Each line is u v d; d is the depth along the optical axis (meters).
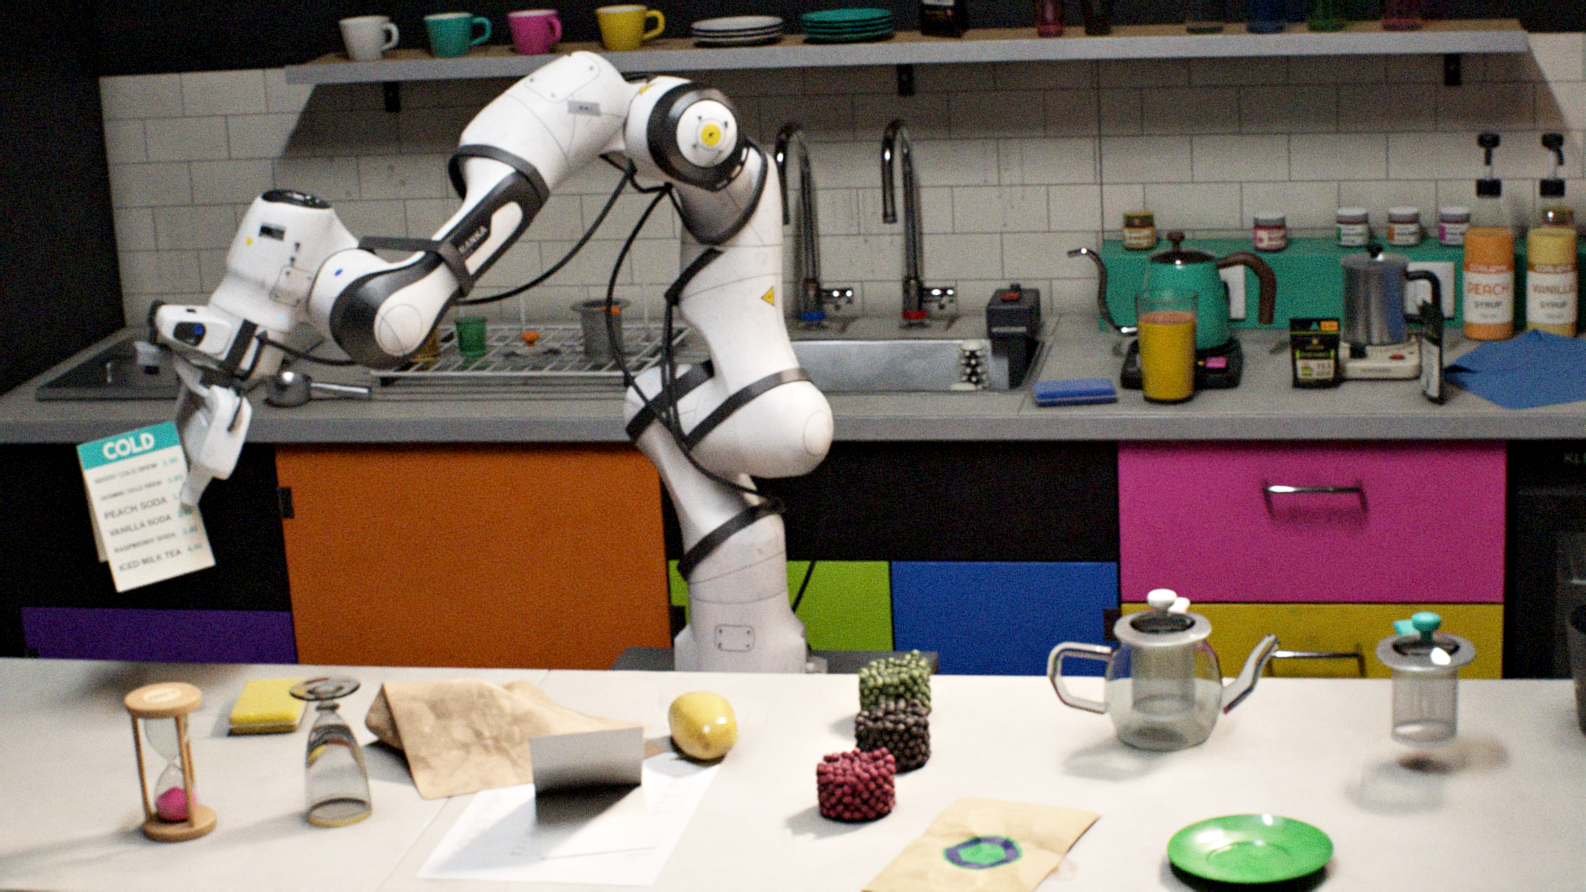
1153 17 4.141
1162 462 3.708
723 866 2.311
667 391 2.920
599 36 4.309
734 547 2.958
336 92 4.406
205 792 2.528
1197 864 2.235
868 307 4.341
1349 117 4.119
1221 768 2.457
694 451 2.949
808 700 2.687
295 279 2.659
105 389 4.064
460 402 3.936
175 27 4.435
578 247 2.865
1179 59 4.143
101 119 4.490
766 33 4.116
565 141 2.778
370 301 2.634
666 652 3.253
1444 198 4.125
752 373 2.896
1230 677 3.773
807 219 4.225
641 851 2.349
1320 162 4.146
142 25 4.445
